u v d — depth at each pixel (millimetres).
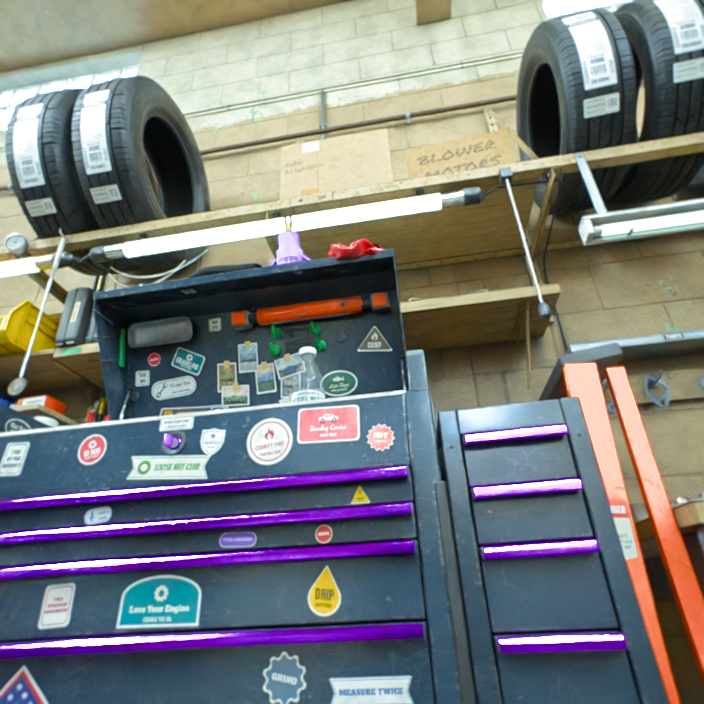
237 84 2803
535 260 1879
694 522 913
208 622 712
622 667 625
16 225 2539
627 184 1686
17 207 2609
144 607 737
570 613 660
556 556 695
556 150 2079
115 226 1720
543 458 761
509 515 731
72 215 1698
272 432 835
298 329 1401
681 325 1682
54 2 2970
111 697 688
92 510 824
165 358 1454
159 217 1756
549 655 643
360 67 2683
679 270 1781
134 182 1640
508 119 2298
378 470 752
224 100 2750
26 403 1767
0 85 3336
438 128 2348
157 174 2172
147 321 1439
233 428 851
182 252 1927
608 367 1208
